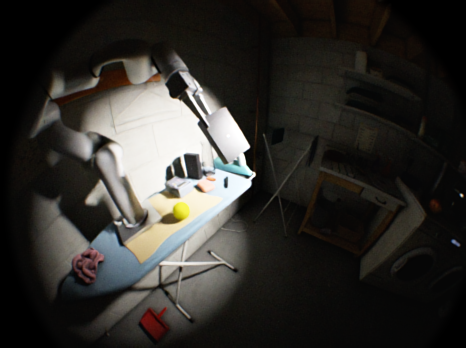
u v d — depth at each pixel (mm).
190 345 596
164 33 313
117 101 359
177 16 277
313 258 1241
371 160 1055
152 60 195
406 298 559
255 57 923
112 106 351
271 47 983
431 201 367
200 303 894
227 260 1251
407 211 584
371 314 627
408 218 552
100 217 463
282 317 808
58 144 135
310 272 1118
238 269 1177
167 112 609
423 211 398
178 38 389
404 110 551
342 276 1028
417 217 450
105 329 419
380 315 573
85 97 221
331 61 774
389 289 703
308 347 570
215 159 860
